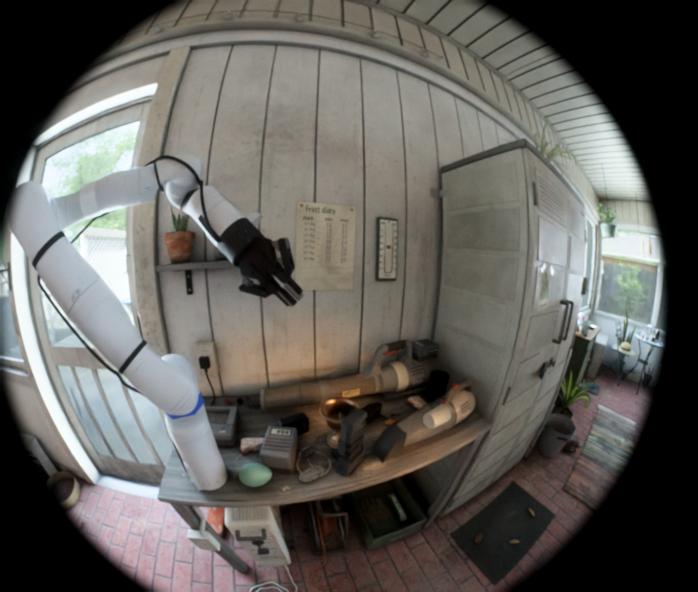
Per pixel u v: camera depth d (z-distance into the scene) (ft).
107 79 0.986
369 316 2.785
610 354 5.367
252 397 2.507
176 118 1.625
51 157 1.133
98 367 2.124
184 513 1.115
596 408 3.545
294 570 1.781
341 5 1.421
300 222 2.315
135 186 0.828
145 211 1.740
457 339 2.603
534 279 1.584
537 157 1.355
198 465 1.122
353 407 1.837
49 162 1.141
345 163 2.300
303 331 2.591
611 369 5.081
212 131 1.820
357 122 2.210
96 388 2.187
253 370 2.522
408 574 1.606
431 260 2.878
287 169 2.153
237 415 2.030
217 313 2.277
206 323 2.262
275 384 2.635
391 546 2.175
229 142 1.904
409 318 2.965
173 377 0.974
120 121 1.518
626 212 3.743
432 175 2.623
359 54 1.883
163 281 2.029
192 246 1.902
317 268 2.473
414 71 2.104
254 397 2.513
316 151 2.190
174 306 2.119
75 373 1.978
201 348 2.174
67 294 0.564
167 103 1.468
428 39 1.843
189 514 1.130
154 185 0.910
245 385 2.532
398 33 1.758
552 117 2.679
